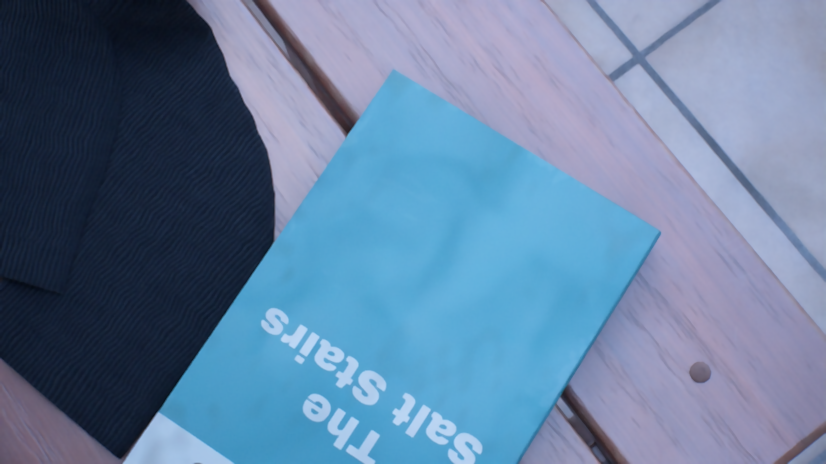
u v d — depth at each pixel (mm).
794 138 976
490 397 497
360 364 502
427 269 510
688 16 1002
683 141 979
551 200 515
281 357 504
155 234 541
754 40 995
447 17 562
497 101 552
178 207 543
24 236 541
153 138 551
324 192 519
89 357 529
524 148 520
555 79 553
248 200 543
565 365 499
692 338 525
